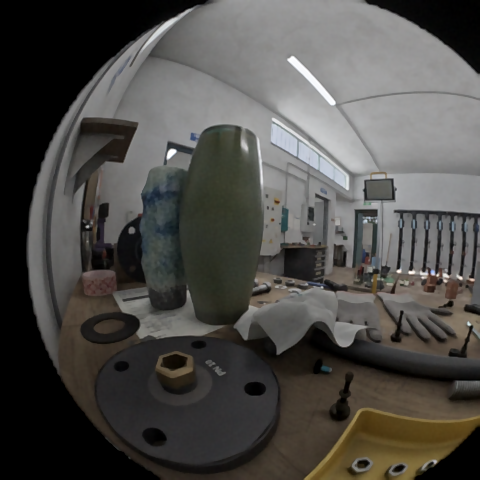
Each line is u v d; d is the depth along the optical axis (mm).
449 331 210
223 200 231
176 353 127
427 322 249
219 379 131
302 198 3876
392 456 58
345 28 984
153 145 1568
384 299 384
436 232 4751
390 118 2686
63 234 335
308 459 72
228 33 1100
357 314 313
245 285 274
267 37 1250
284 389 146
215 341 190
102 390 69
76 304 206
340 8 623
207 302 253
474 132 1982
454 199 4300
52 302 168
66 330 123
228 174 233
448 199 4427
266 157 2953
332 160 4931
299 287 503
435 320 254
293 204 3645
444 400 96
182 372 107
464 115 1711
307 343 231
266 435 82
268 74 1969
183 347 168
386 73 1614
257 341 231
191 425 78
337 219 7265
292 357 199
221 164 230
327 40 1253
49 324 123
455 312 293
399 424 74
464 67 591
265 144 2900
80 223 668
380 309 351
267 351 195
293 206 3650
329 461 58
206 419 87
